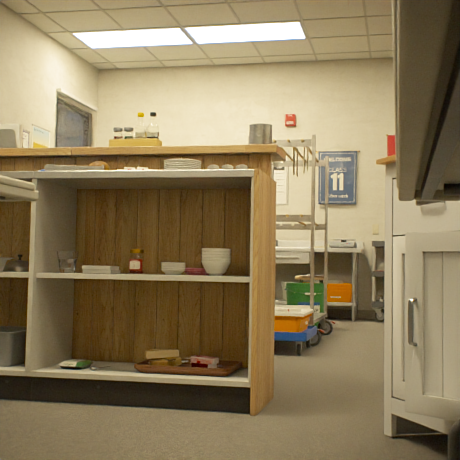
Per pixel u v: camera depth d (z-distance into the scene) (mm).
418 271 2222
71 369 3105
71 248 3409
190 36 8313
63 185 3322
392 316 2526
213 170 2921
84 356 3407
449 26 561
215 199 3325
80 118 9141
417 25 537
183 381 2905
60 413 2818
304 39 8370
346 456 2247
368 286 8908
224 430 2570
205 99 9471
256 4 7301
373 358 4813
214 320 3292
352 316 8323
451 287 2152
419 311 2213
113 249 3410
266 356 3058
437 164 1187
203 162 3348
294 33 8138
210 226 3322
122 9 7496
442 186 1725
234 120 9376
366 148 9013
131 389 2988
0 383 3106
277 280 9138
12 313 3494
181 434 2496
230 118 9388
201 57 9150
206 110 9460
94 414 2808
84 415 2787
